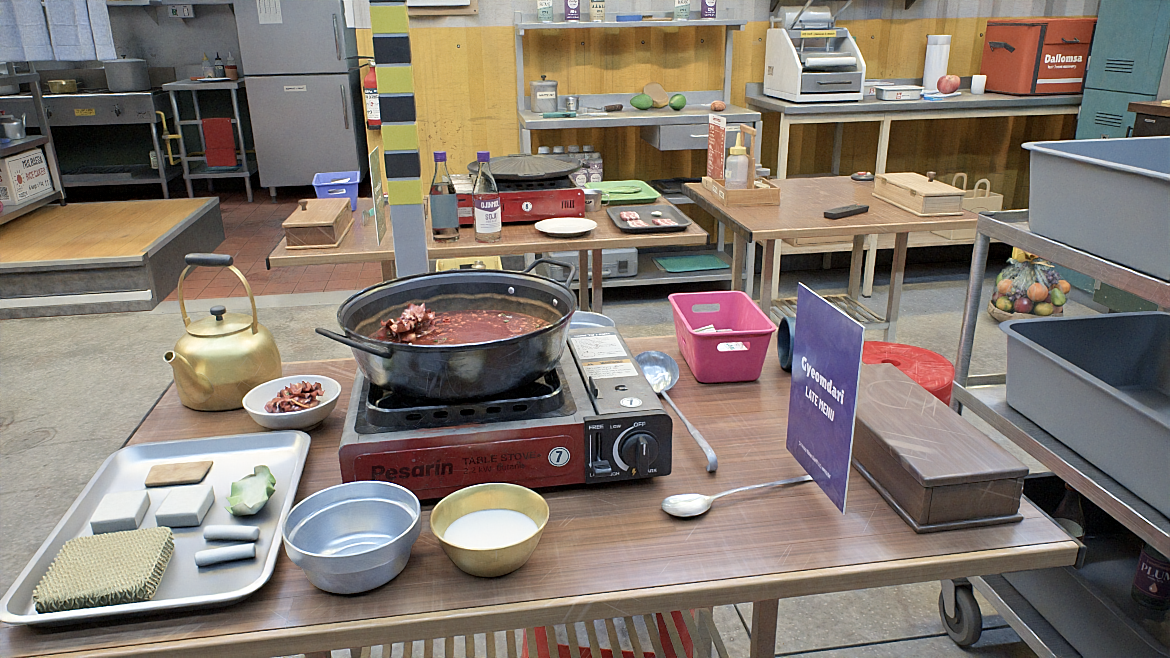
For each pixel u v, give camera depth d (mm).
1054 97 3624
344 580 754
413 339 1013
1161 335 1592
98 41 3532
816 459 923
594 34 3754
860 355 807
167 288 4062
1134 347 1598
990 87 3862
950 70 4085
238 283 4230
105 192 6519
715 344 1172
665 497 926
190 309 3849
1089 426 1345
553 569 808
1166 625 1468
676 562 815
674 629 1218
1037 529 857
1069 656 1407
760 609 1039
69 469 2485
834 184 2594
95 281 3804
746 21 3599
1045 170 1391
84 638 728
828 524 872
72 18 3552
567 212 2153
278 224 5449
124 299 3822
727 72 3835
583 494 934
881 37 3948
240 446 1031
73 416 2822
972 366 3094
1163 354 1595
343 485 846
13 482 2420
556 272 3667
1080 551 832
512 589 781
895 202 2298
